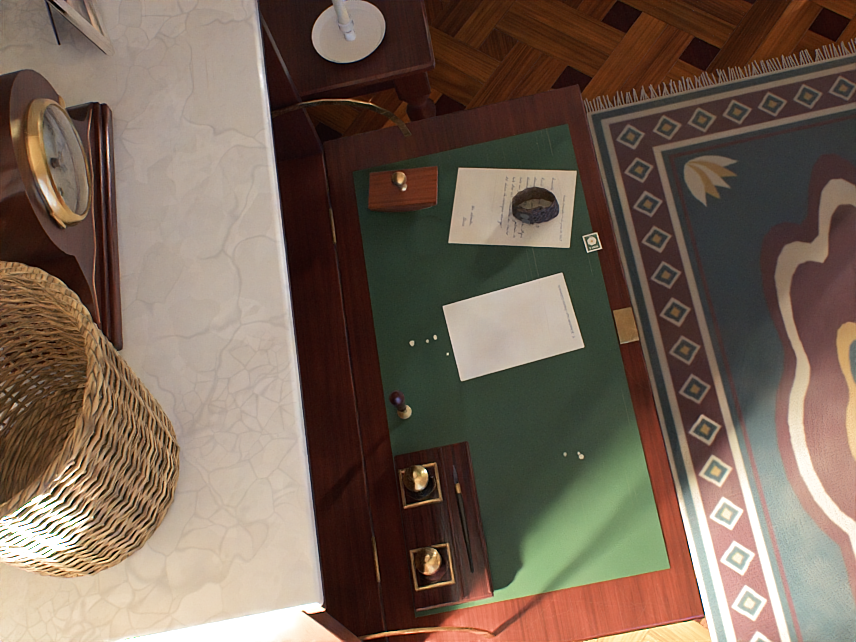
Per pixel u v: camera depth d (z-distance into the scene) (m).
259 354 1.456
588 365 2.038
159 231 1.546
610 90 3.129
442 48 3.262
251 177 1.556
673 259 2.911
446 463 1.990
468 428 2.028
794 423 2.711
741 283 2.860
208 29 1.660
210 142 1.587
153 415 1.337
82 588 1.376
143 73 1.648
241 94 1.609
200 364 1.463
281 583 1.343
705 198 2.960
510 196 2.186
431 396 2.060
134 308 1.508
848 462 2.659
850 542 2.593
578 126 2.222
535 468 1.983
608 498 1.945
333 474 2.034
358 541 1.983
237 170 1.563
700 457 2.714
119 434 1.228
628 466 1.961
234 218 1.536
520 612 1.898
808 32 3.105
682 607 1.863
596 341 2.053
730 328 2.821
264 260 1.505
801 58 3.075
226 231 1.530
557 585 1.904
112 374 1.212
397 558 1.962
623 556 1.906
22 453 1.441
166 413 1.445
